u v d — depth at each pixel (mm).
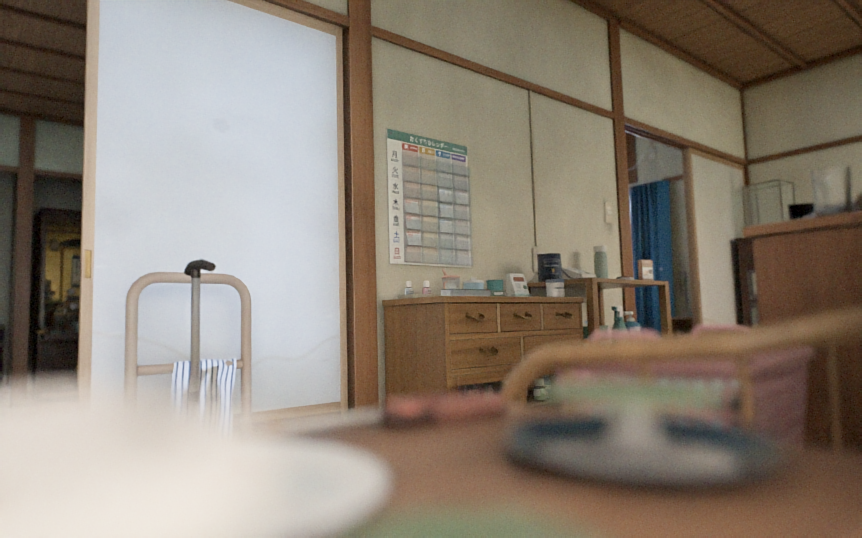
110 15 1806
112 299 1743
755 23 3742
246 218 2028
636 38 3788
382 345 2333
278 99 2144
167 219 1862
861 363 1084
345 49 2363
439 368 2021
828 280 1131
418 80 2572
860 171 4098
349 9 2350
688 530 260
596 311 2497
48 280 5521
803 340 543
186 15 1955
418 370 2117
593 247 3147
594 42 3476
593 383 432
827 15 3664
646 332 724
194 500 95
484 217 2761
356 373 2227
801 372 849
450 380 1997
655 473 303
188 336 1873
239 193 2020
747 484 327
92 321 1705
